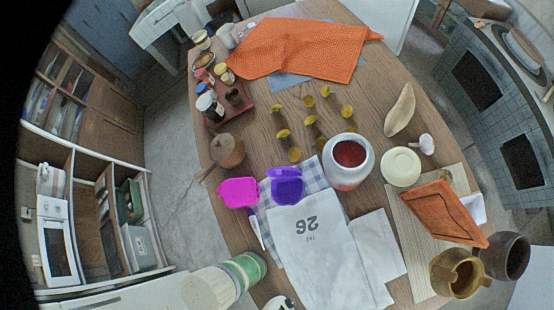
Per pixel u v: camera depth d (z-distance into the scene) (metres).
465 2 0.760
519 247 0.332
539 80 0.631
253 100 0.525
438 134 0.507
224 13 1.272
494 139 1.043
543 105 0.597
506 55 0.643
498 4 0.573
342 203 0.476
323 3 0.614
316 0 0.619
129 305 0.443
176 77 1.370
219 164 0.440
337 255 0.446
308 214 0.469
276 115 0.515
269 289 0.440
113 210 0.699
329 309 0.428
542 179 0.721
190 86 0.544
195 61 0.546
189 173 1.206
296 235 0.461
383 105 0.520
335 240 0.455
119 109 0.922
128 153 1.014
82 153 0.511
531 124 0.692
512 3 0.568
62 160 0.347
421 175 0.481
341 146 0.395
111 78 0.983
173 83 1.358
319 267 0.449
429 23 1.225
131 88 1.321
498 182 1.148
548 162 0.652
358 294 0.433
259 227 0.465
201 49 0.564
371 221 0.465
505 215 1.151
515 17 0.646
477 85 0.953
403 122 0.465
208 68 0.555
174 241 1.122
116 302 0.373
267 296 0.437
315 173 0.487
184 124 1.273
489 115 0.993
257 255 0.436
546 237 1.104
